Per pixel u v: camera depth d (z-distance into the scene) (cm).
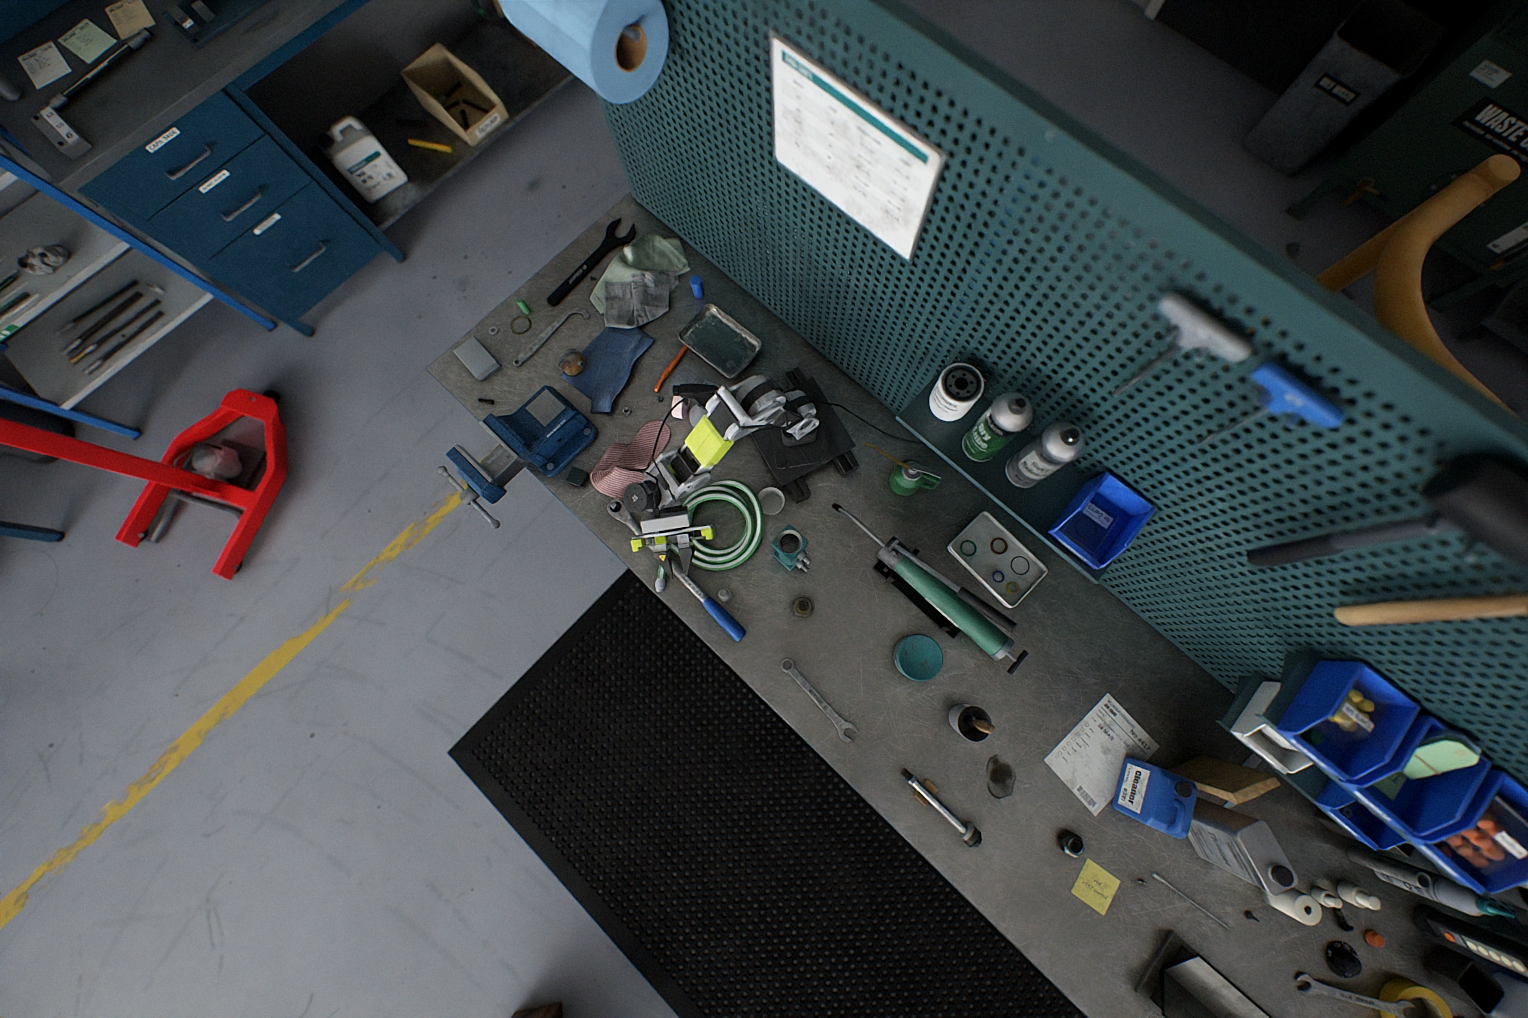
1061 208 70.2
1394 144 222.7
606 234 159.1
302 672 219.3
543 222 266.1
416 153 253.1
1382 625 83.7
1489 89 196.2
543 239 264.0
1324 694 92.6
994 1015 191.6
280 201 209.0
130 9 179.8
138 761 212.1
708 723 213.6
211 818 207.5
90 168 167.2
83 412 223.4
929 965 195.6
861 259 111.3
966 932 197.5
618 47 93.6
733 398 103.9
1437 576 71.3
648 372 150.1
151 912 200.5
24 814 208.0
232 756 212.3
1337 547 72.5
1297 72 270.6
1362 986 117.3
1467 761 87.0
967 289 92.9
